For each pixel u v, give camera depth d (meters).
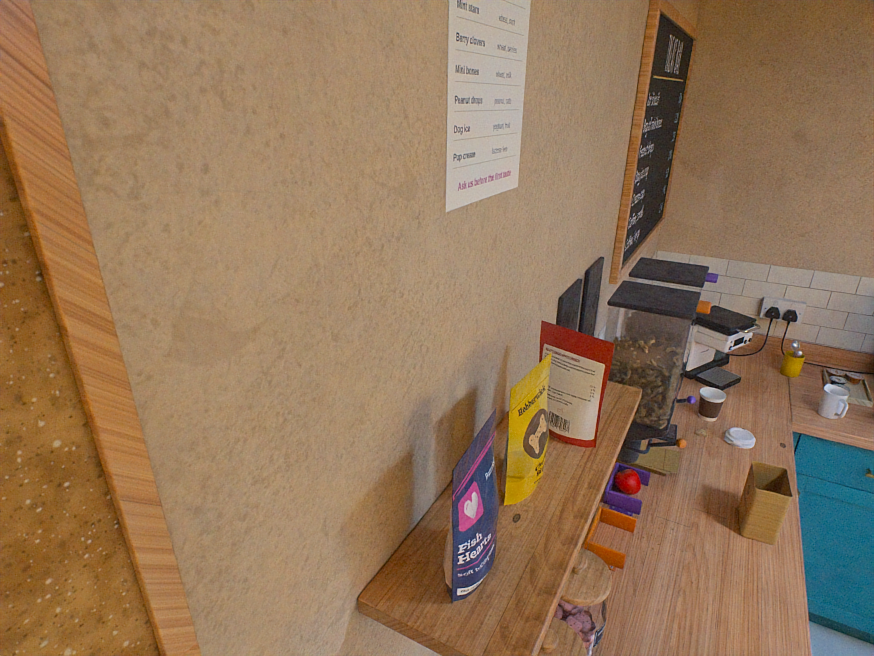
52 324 0.244
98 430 0.268
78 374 0.255
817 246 2.086
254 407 0.385
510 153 0.701
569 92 0.867
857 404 1.907
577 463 0.792
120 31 0.256
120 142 0.266
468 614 0.561
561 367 0.814
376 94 0.435
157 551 0.314
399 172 0.487
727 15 1.966
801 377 2.086
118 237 0.275
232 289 0.346
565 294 1.080
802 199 2.055
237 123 0.324
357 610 0.588
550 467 0.783
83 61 0.244
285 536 0.448
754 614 1.130
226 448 0.370
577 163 0.992
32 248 0.231
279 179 0.363
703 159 2.163
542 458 0.718
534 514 0.695
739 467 1.577
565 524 0.680
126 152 0.270
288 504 0.443
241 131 0.328
